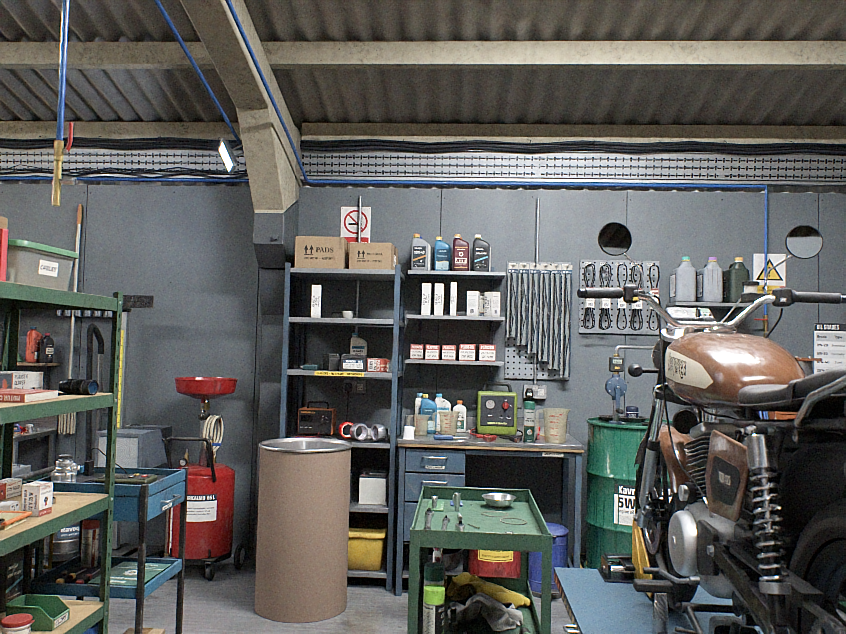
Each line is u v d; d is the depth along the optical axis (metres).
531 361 4.725
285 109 4.462
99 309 2.624
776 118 4.681
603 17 3.810
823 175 4.716
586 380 4.712
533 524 2.461
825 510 1.372
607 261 4.724
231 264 4.896
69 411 2.287
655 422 2.372
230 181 4.871
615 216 4.749
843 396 1.217
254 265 4.886
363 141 4.857
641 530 2.722
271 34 4.110
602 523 4.121
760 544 1.375
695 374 1.863
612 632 2.252
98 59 4.131
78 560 3.013
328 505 3.804
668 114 4.664
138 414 4.889
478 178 4.822
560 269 4.650
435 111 4.792
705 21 3.844
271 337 4.734
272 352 4.729
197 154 4.976
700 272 4.536
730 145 4.694
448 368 4.772
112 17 4.023
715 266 4.474
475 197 4.813
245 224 4.903
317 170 4.939
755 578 1.599
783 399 1.392
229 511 4.475
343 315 4.601
